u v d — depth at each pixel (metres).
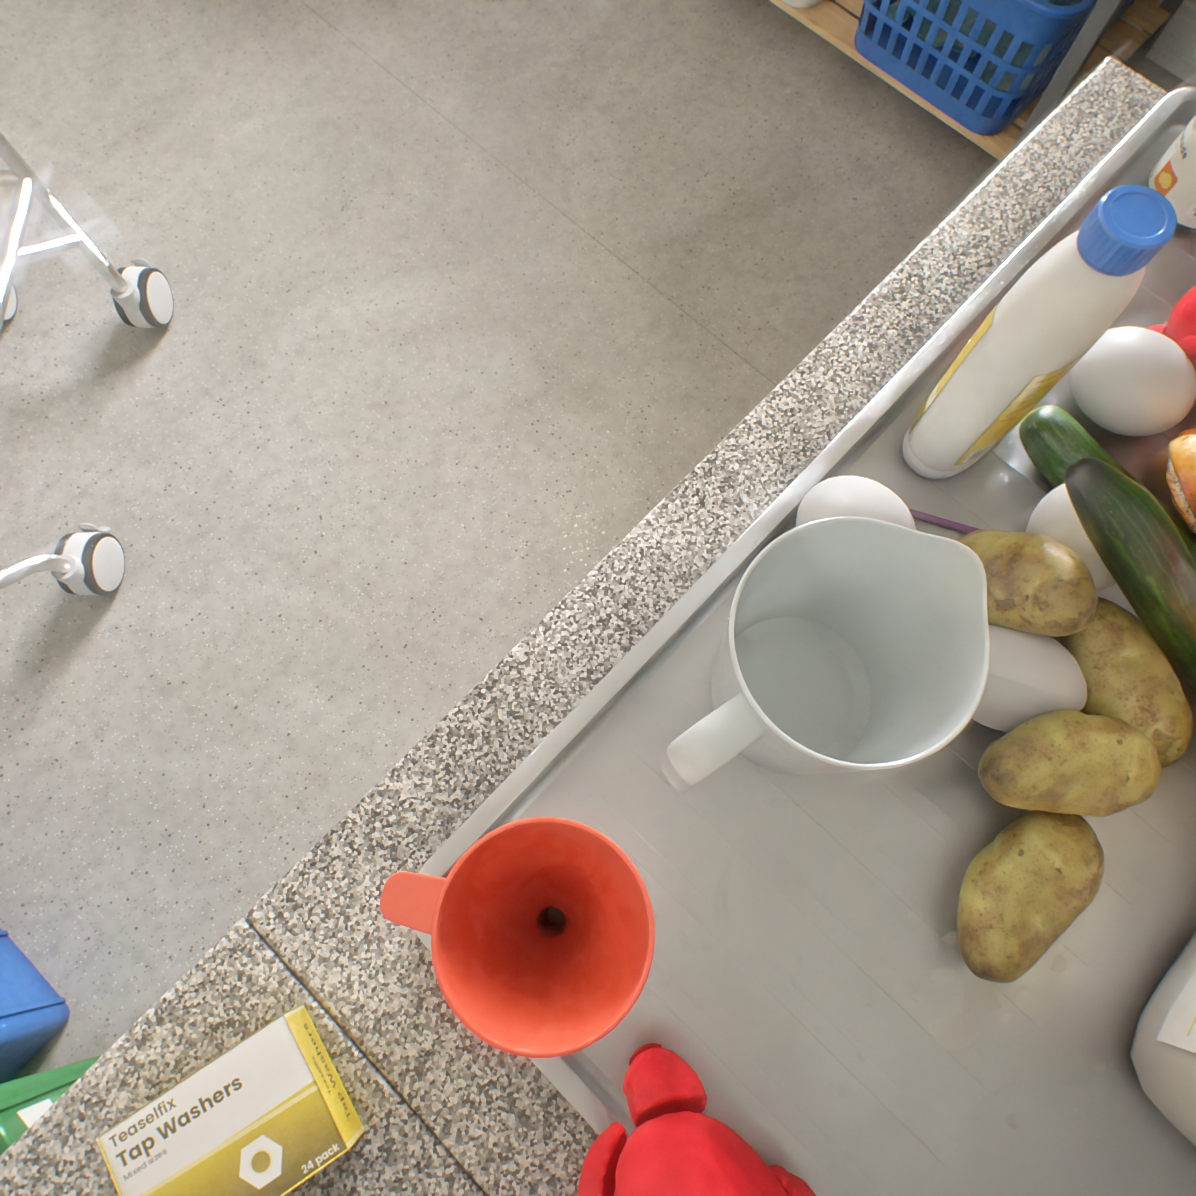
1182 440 0.505
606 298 1.668
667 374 1.621
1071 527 0.498
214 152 1.760
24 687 1.442
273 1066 0.448
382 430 1.583
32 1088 1.099
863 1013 0.481
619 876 0.385
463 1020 0.356
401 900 0.370
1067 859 0.460
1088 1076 0.473
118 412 1.590
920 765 0.521
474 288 1.672
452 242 1.703
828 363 0.605
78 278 1.672
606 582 0.558
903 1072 0.473
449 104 1.800
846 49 1.681
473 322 1.651
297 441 1.576
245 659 1.458
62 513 1.532
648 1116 0.425
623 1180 0.384
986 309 0.598
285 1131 0.439
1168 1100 0.440
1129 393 0.538
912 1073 0.473
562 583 1.501
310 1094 0.444
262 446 1.572
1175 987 0.464
